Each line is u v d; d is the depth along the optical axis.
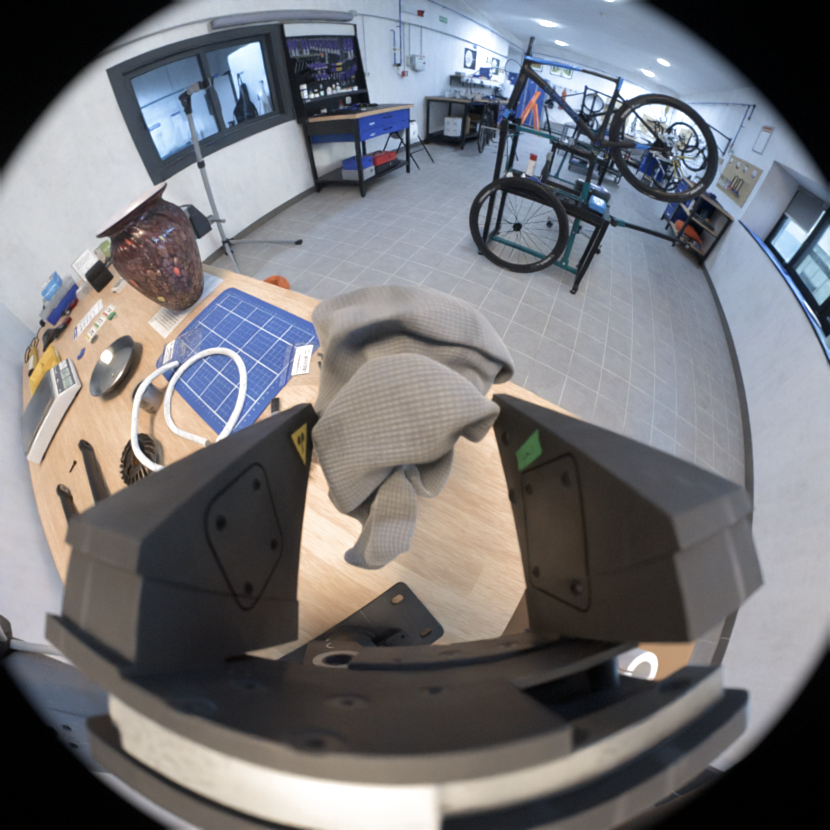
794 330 0.774
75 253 0.830
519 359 1.461
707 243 2.078
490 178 2.682
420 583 0.270
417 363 0.089
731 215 1.477
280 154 1.849
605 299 1.719
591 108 4.060
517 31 2.314
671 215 2.389
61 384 0.346
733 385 1.430
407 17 1.259
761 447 1.022
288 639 0.064
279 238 2.058
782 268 0.911
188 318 0.446
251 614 0.051
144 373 0.393
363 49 1.432
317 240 1.996
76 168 0.484
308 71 1.285
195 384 0.374
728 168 1.288
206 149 1.242
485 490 0.312
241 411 0.353
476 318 0.106
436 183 2.530
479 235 1.692
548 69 3.576
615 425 1.293
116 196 0.886
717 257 1.863
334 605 0.258
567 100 4.230
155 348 0.418
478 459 0.328
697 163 2.085
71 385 0.357
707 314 1.789
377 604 0.252
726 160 1.281
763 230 1.151
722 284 1.776
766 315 1.097
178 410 0.358
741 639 0.546
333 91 1.615
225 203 1.740
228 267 1.918
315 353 0.395
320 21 0.859
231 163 1.523
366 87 1.815
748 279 1.323
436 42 1.876
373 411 0.094
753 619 0.547
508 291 1.698
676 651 0.217
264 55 0.927
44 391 0.320
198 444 0.335
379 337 0.104
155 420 0.351
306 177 2.292
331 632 0.232
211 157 1.335
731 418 1.301
